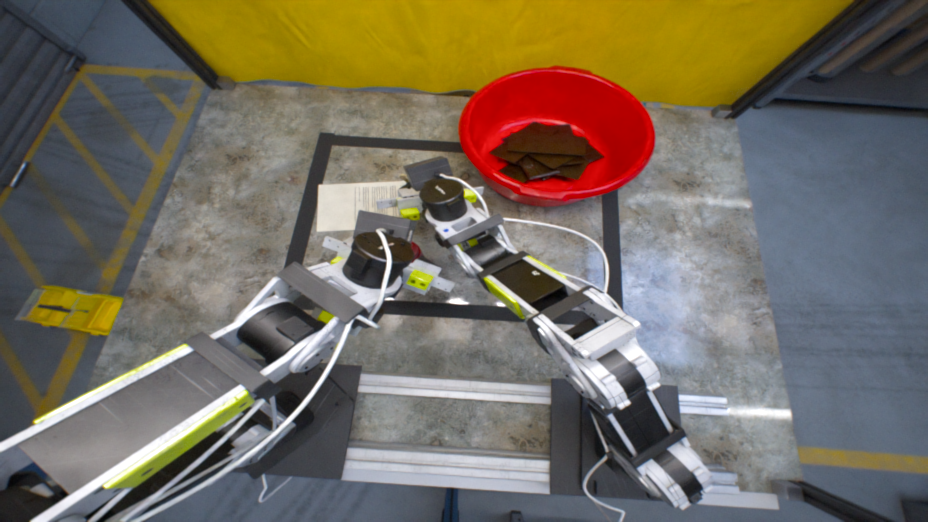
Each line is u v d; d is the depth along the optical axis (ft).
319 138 2.582
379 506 3.904
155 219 5.000
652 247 2.332
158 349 2.087
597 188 1.955
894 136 5.603
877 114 5.741
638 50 2.231
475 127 2.310
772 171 5.368
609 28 2.071
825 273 4.844
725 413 1.886
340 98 2.704
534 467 1.793
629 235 2.358
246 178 2.468
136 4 2.005
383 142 2.577
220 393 0.768
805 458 4.104
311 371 1.914
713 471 1.803
